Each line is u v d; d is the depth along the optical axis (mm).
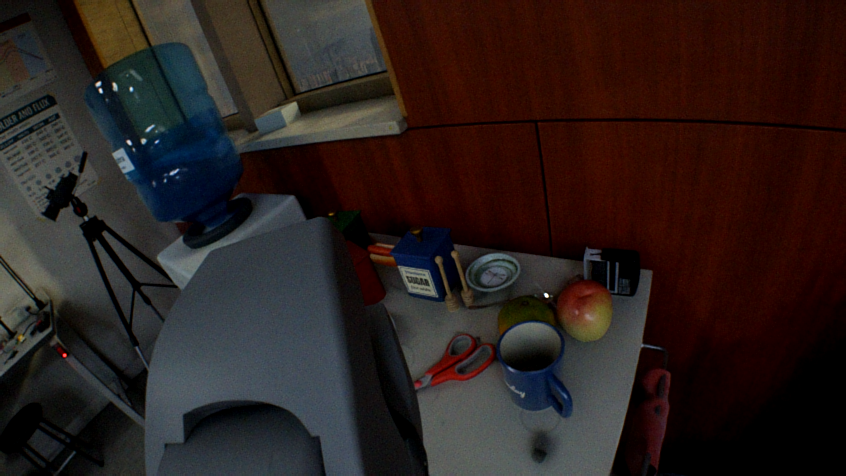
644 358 697
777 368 516
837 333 410
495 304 578
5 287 1300
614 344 456
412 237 625
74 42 1438
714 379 619
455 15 491
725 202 434
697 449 775
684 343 615
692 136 414
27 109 1307
